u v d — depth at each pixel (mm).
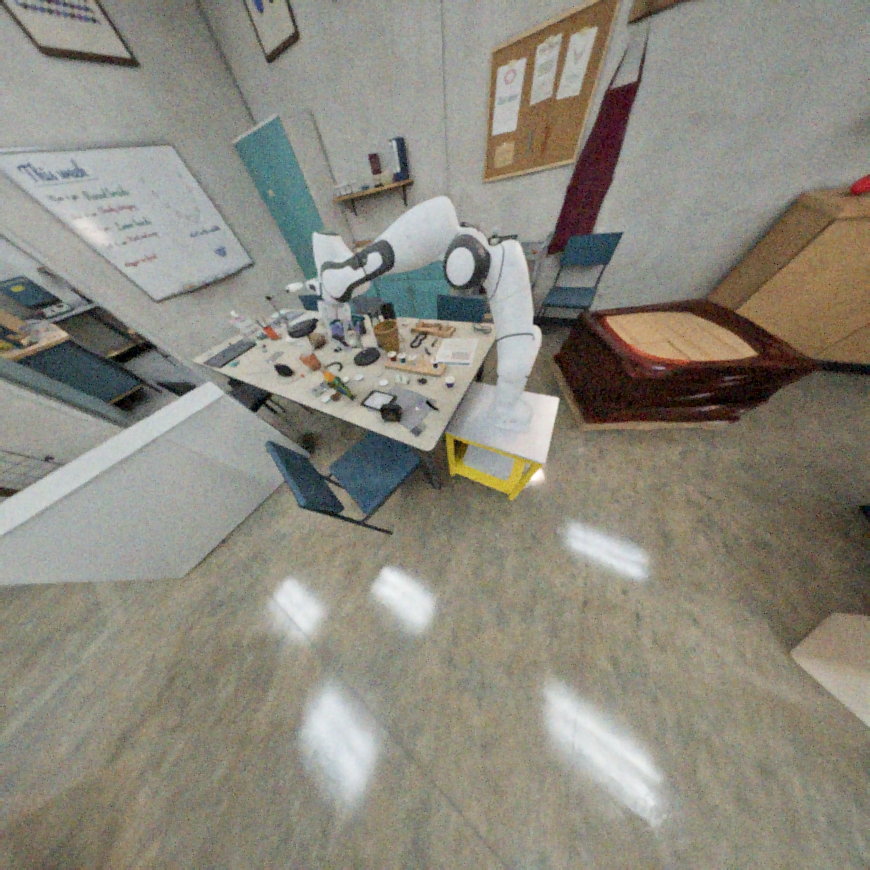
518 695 796
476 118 1489
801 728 662
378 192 2107
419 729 785
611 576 960
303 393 1041
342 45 1511
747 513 1018
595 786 660
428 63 1406
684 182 1316
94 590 1332
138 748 876
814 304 1202
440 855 635
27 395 1565
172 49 1639
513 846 625
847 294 1130
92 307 3505
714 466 1172
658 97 1158
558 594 952
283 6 1489
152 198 1759
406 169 1838
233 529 1434
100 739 912
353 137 1871
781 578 868
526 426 844
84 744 911
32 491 884
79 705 994
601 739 709
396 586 1075
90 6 1353
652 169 1332
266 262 2569
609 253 1598
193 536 1240
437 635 936
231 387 2656
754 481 1095
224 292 2327
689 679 754
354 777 745
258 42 1689
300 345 1405
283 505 1484
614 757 685
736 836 582
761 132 1108
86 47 1379
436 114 1557
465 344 1065
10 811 829
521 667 837
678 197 1366
